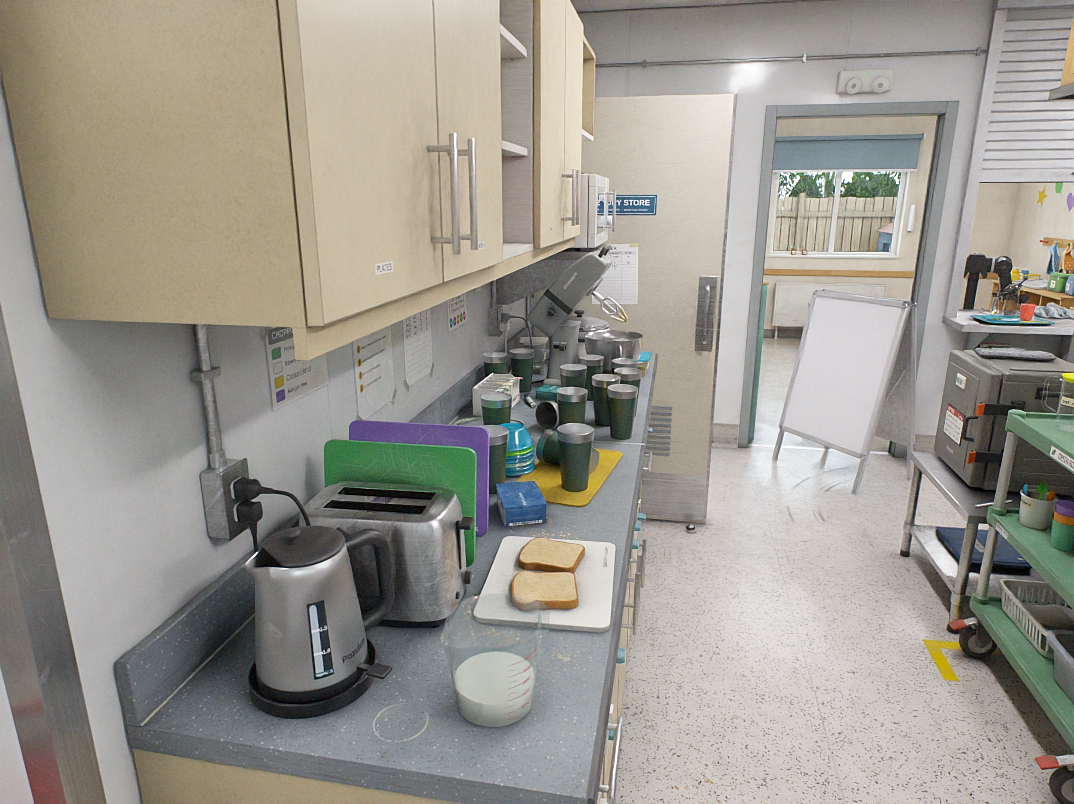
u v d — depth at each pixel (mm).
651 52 4157
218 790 950
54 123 729
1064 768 1900
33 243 779
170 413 1008
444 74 1062
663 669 2479
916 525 3211
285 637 945
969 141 3966
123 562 934
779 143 7806
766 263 8236
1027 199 7331
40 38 707
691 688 2383
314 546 964
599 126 3155
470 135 1208
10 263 753
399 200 917
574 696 1002
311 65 684
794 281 8230
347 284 784
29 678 816
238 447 1172
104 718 916
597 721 954
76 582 861
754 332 4469
